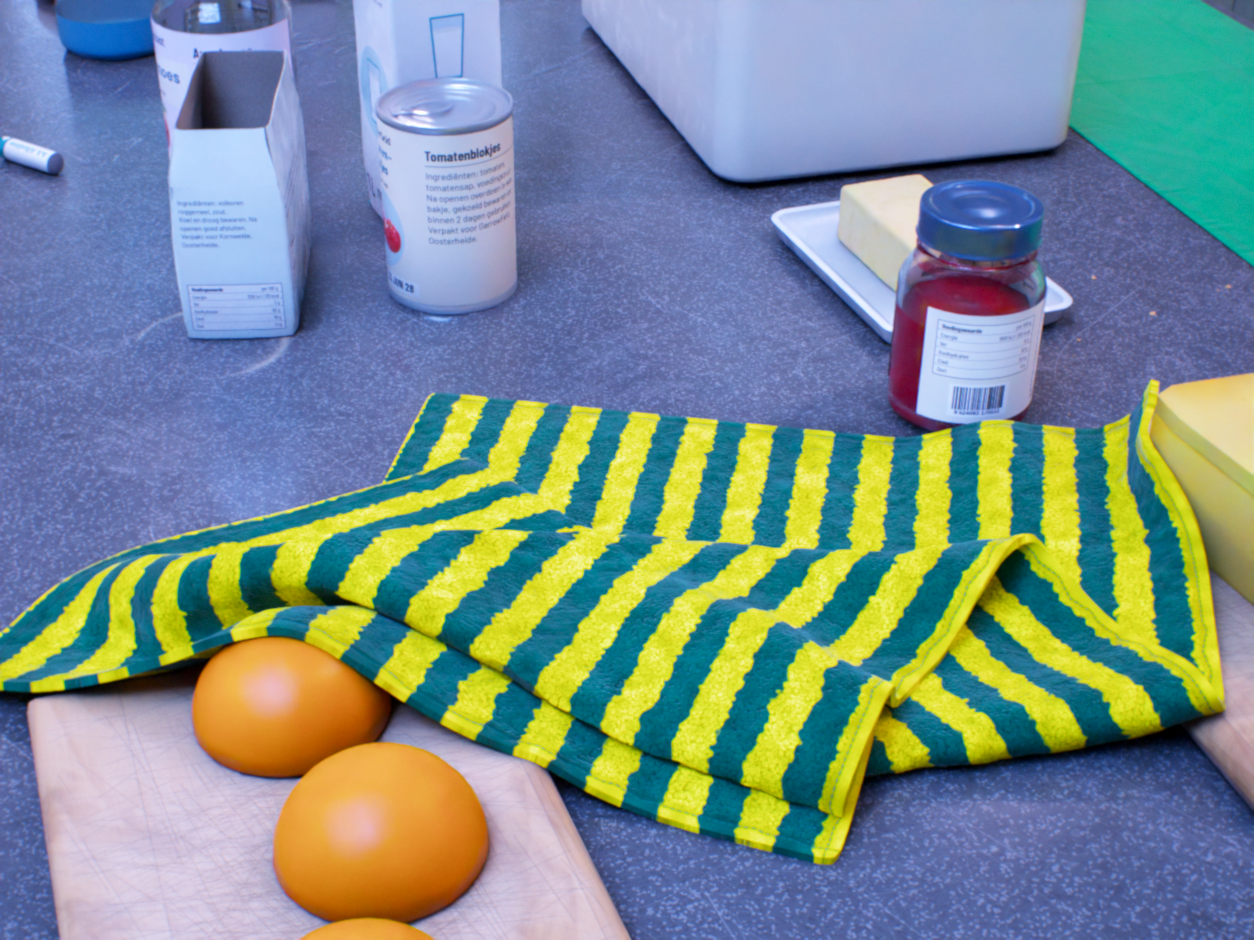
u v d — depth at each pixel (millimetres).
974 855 664
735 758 676
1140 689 703
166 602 740
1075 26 1170
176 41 1087
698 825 670
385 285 1047
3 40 1390
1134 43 1408
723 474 873
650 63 1268
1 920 632
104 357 972
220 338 991
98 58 1351
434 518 825
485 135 970
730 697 692
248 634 682
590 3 1399
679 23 1192
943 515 843
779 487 864
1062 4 1157
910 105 1164
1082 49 1396
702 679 701
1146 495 809
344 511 838
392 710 704
